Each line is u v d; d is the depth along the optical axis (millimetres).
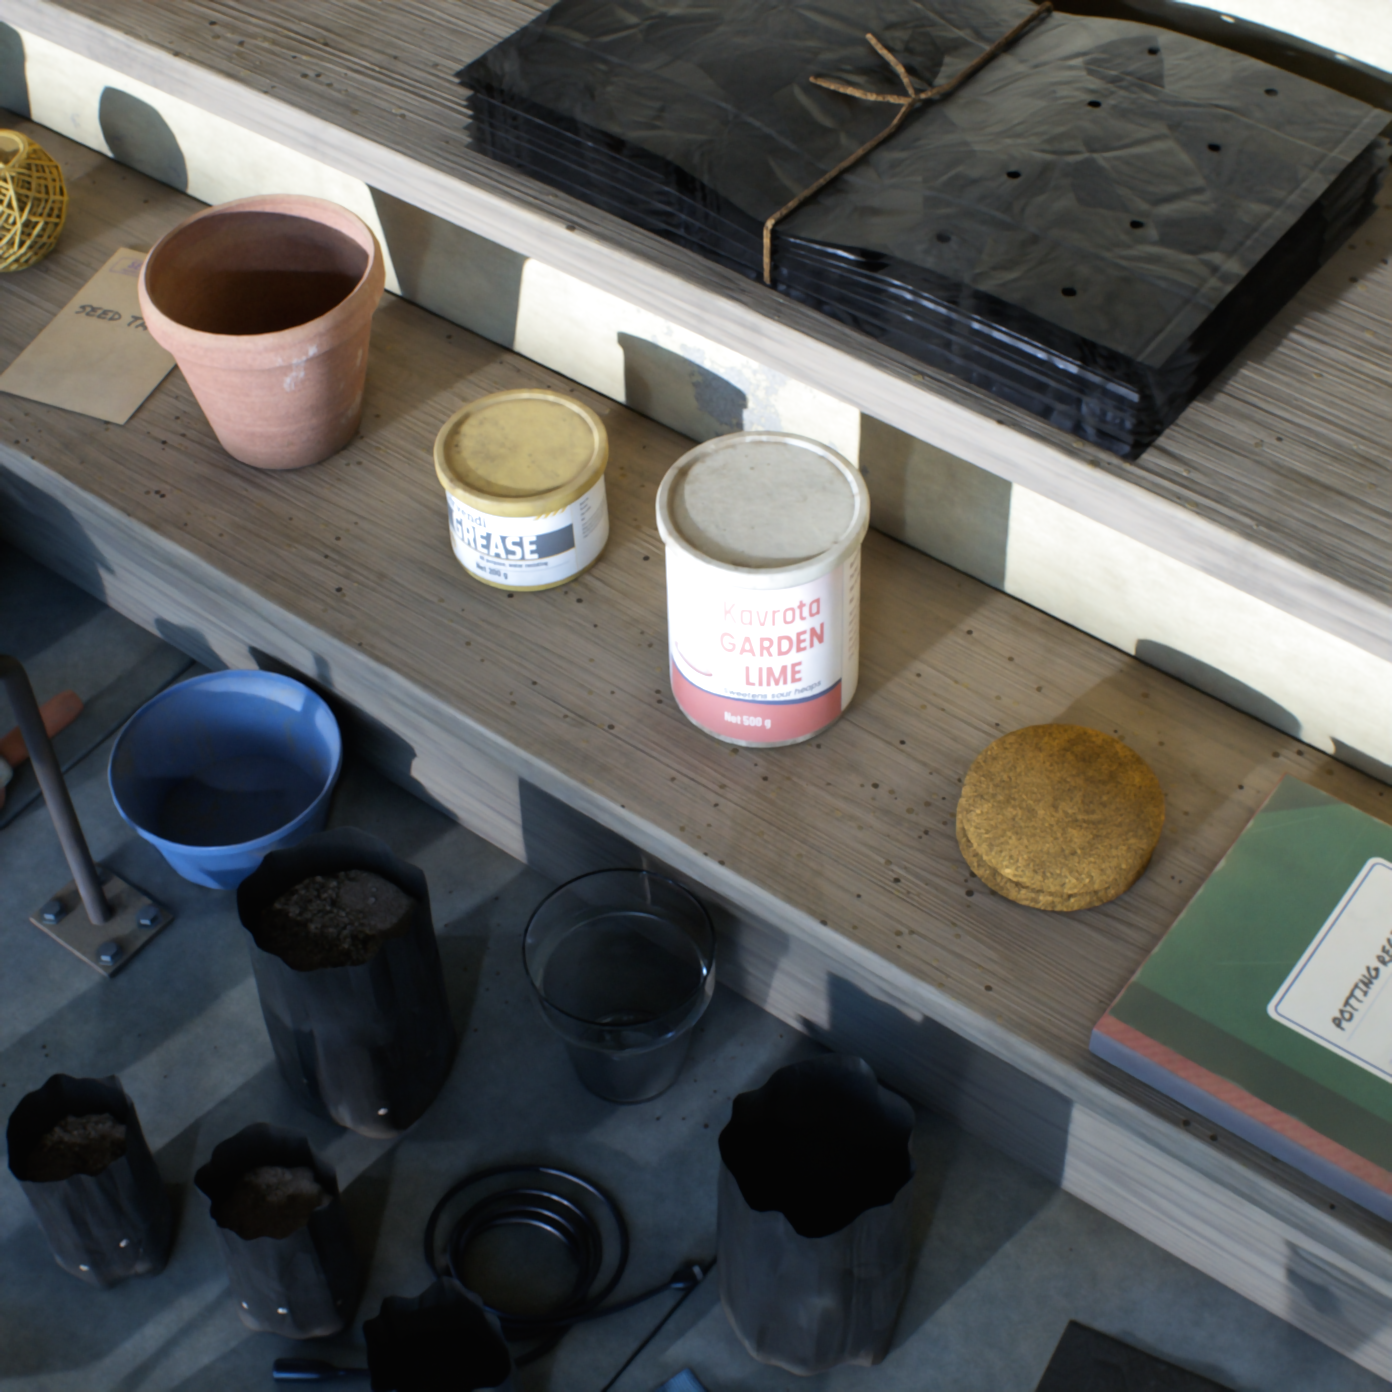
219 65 1009
